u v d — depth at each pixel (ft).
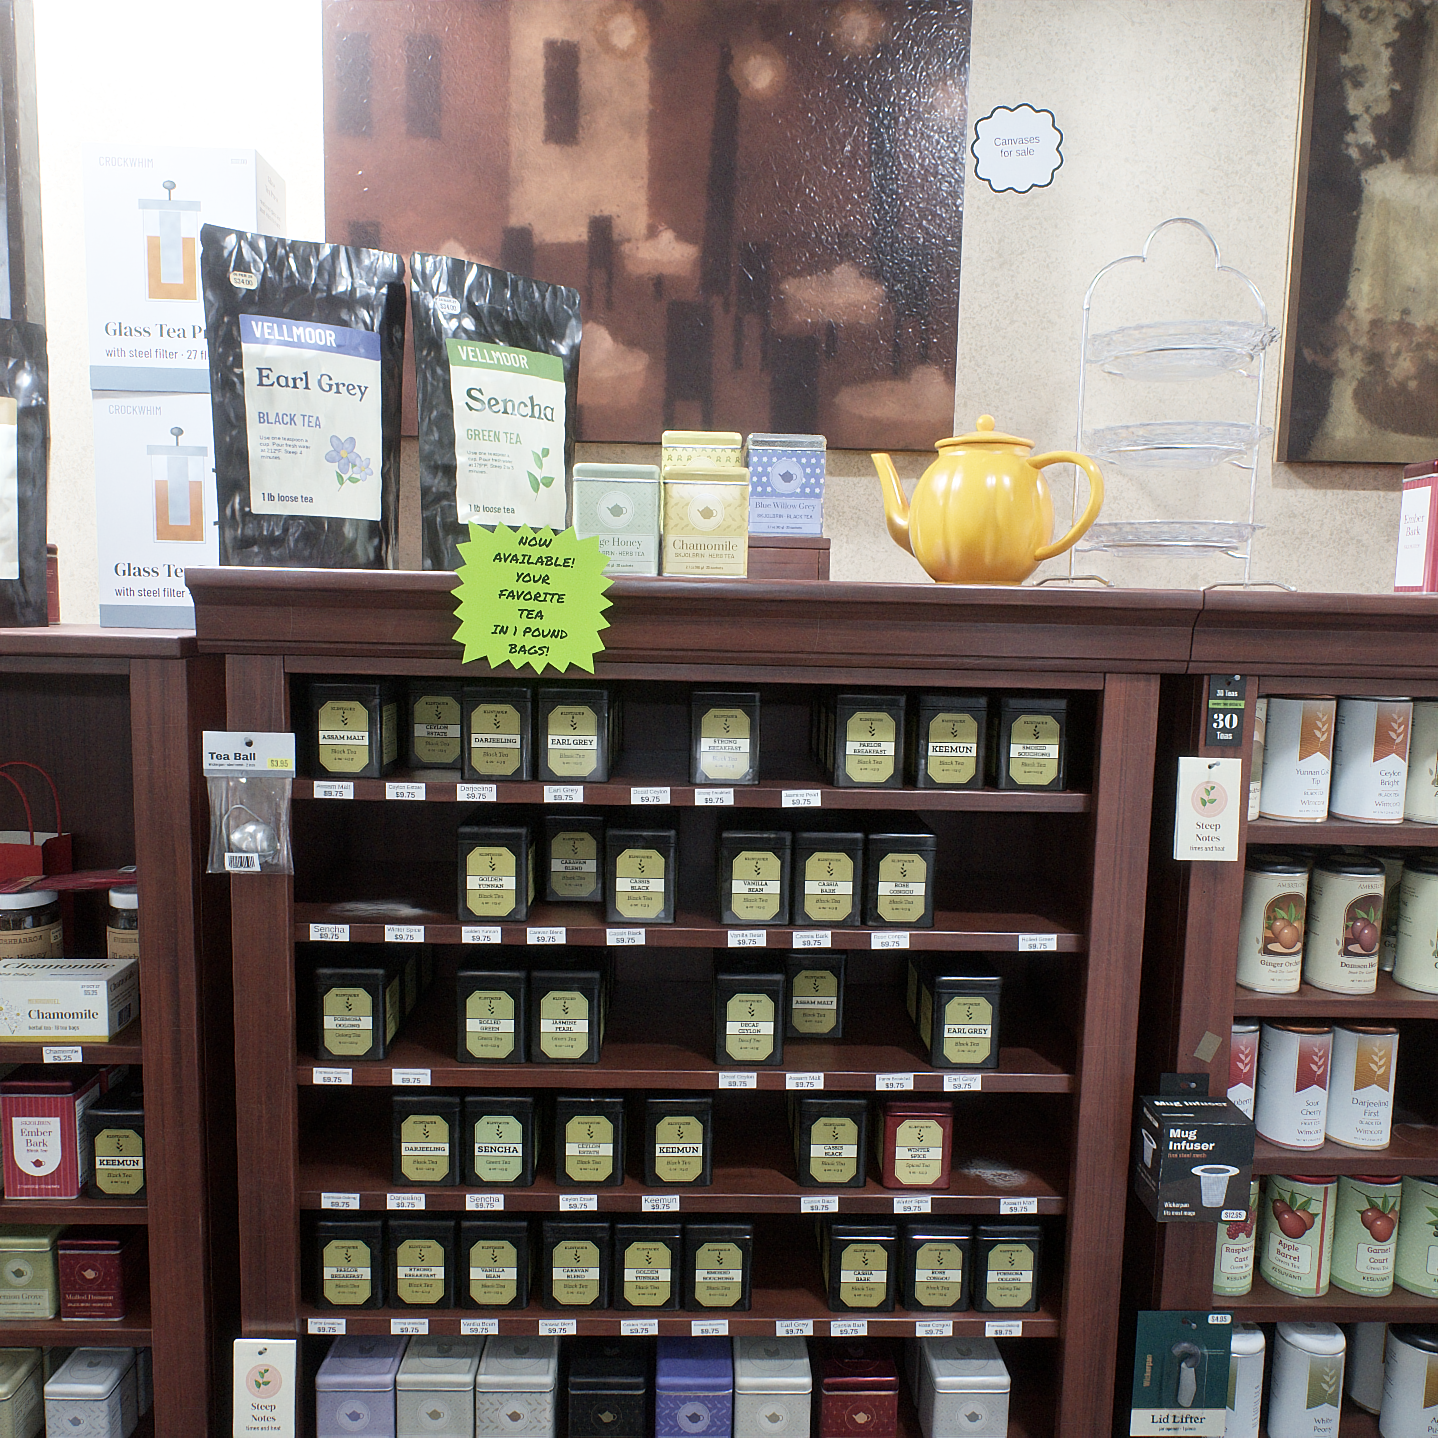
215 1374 3.894
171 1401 3.824
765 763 4.217
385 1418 3.804
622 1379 3.813
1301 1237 3.938
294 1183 3.699
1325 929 3.868
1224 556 4.600
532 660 3.405
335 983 3.740
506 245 4.271
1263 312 3.980
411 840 4.544
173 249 3.918
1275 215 4.459
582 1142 3.822
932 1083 3.784
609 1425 3.827
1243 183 4.442
